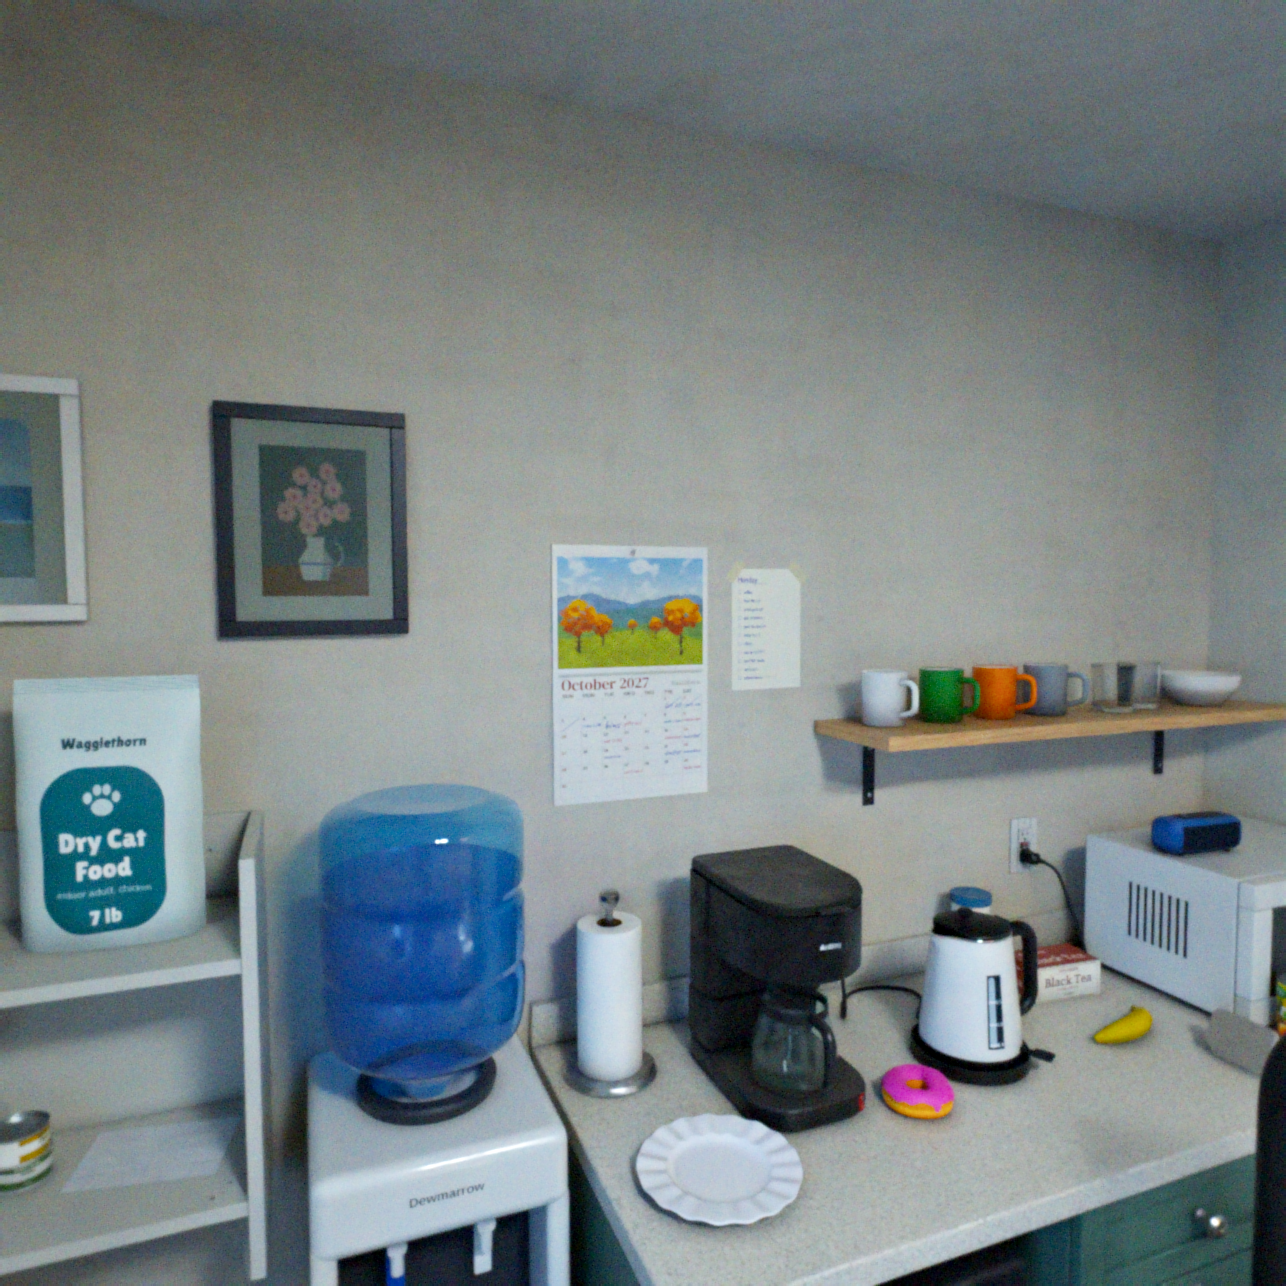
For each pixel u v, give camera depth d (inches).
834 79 52.59
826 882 49.55
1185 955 61.27
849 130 58.34
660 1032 58.28
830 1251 38.72
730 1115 47.57
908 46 49.46
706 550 59.76
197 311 47.98
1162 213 71.17
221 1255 50.80
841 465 63.58
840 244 62.64
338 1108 45.00
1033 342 69.55
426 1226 40.78
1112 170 63.96
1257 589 74.38
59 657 46.41
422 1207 40.67
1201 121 57.39
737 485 60.57
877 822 66.29
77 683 42.81
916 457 65.96
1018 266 68.62
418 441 52.61
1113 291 72.38
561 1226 43.43
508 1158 42.09
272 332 49.40
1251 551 74.77
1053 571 71.48
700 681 60.08
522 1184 42.41
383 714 52.64
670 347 58.25
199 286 47.96
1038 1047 56.17
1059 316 70.40
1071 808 73.49
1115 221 72.09
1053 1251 45.87
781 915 46.18
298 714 50.89
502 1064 49.19
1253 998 57.07
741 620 61.17
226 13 46.47
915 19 47.15
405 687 53.04
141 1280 49.32
